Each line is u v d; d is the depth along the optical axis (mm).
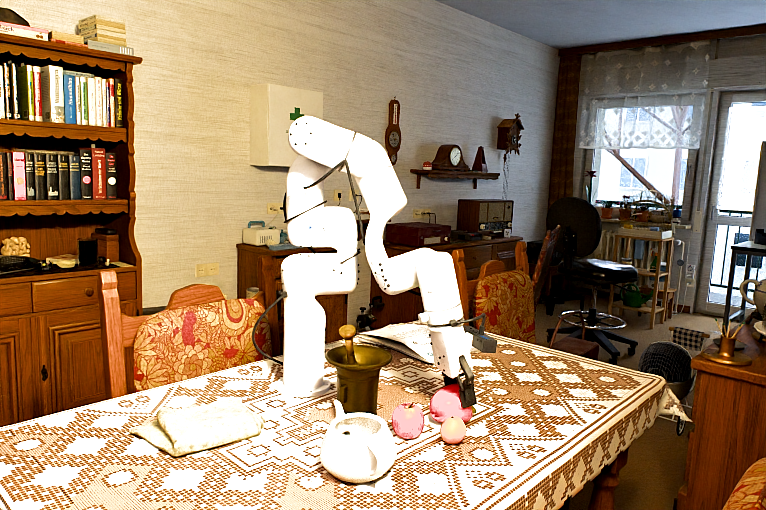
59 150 2615
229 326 1486
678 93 5545
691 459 1493
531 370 1512
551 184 6122
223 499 874
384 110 4157
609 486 1467
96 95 2435
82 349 2432
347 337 1086
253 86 3293
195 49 3043
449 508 875
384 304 3993
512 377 1453
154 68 2896
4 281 2196
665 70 5529
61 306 2358
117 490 886
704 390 1460
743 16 4496
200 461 980
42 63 2522
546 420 1205
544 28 5112
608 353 4188
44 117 2378
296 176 1260
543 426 1176
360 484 930
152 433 1037
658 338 4645
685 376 2840
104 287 1327
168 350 1366
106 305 1322
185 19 2983
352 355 1119
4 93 2193
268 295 1647
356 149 1139
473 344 1149
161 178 2995
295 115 3348
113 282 1337
